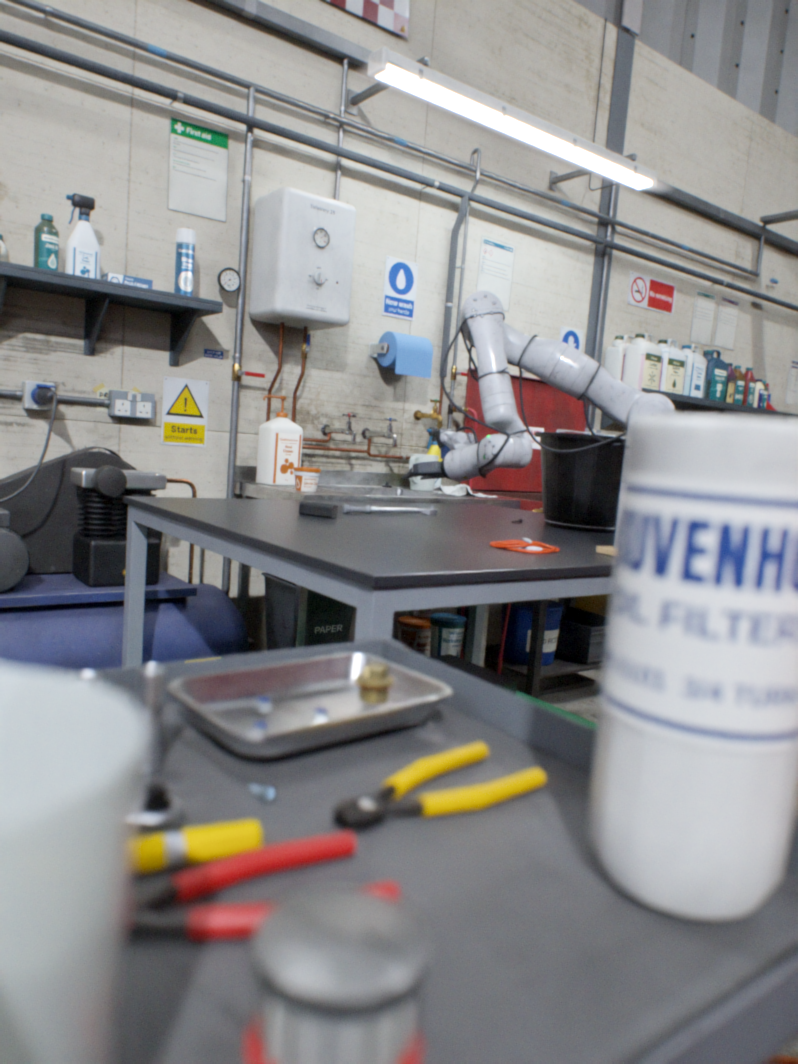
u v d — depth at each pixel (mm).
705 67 4411
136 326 2656
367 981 247
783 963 375
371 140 3102
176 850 410
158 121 2605
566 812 517
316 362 3091
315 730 551
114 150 2536
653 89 4057
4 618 2155
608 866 423
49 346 2502
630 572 406
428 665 735
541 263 3749
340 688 705
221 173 2754
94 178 2512
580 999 339
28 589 2241
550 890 423
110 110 2512
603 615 3725
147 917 355
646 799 396
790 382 5284
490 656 3465
